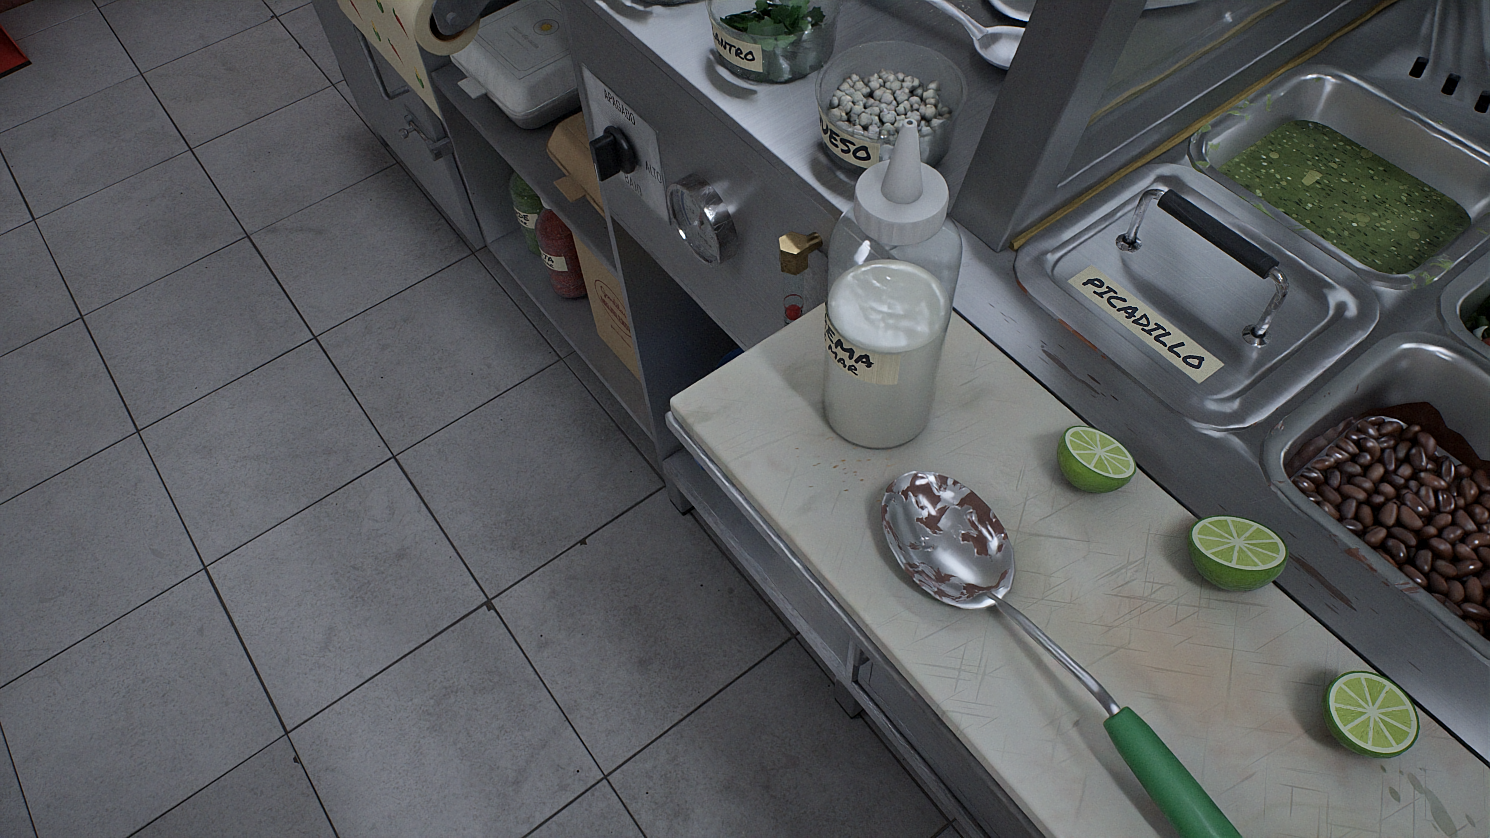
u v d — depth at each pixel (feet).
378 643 4.887
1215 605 1.635
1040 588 1.665
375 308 6.097
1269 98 2.304
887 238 1.430
